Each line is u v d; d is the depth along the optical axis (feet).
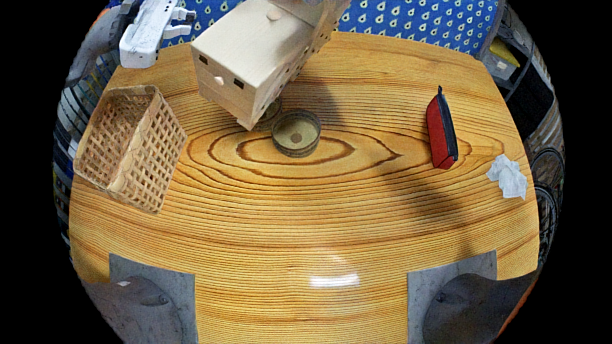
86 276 1.314
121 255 1.561
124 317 0.779
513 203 1.858
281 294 1.557
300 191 1.913
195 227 1.749
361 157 2.057
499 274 1.529
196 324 1.380
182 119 2.211
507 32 2.793
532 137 4.764
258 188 1.915
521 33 3.222
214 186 1.910
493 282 1.088
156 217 1.761
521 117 4.038
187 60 2.638
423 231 1.772
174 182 1.911
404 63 2.657
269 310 1.497
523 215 1.786
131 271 1.483
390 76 2.527
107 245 1.576
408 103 2.355
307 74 2.486
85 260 1.418
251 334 1.397
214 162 2.007
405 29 2.772
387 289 1.573
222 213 1.813
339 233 1.771
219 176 1.951
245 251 1.690
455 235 1.746
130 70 2.653
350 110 2.279
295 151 1.912
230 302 1.505
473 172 2.016
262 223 1.791
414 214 1.837
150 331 0.980
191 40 2.826
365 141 2.129
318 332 1.426
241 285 1.572
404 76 2.544
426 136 2.178
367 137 2.148
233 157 2.031
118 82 2.555
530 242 1.622
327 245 1.729
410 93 2.424
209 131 2.147
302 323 1.458
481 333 0.776
